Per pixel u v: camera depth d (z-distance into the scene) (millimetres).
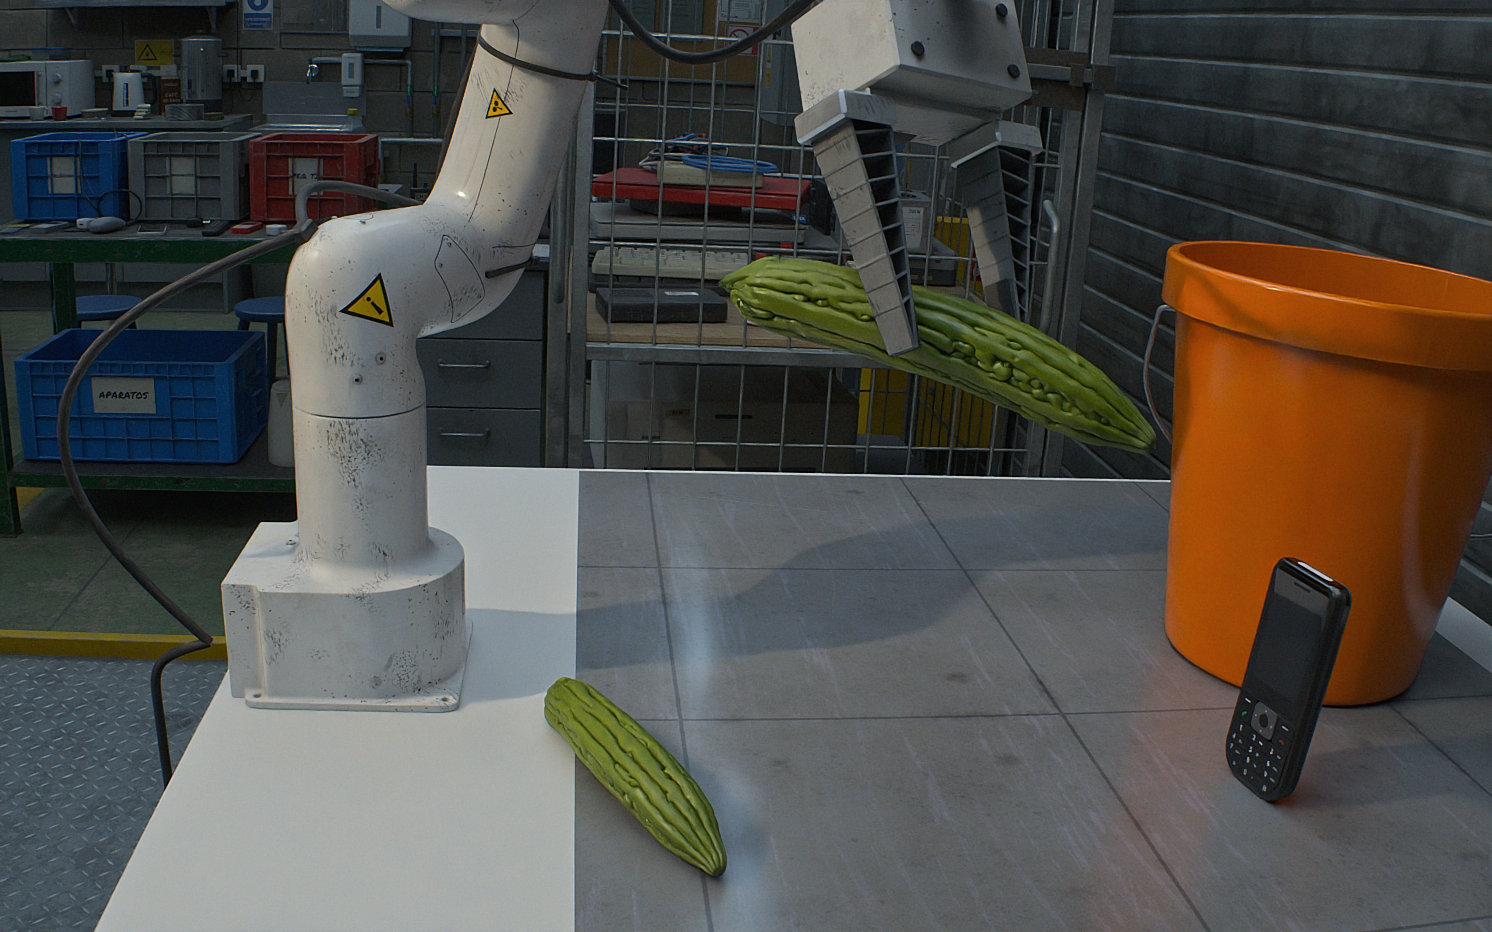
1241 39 1921
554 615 918
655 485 1191
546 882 623
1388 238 1555
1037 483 1273
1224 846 683
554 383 1682
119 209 3269
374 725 751
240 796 666
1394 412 756
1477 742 805
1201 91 2059
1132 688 861
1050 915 619
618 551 1034
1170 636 922
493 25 764
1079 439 522
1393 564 798
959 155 575
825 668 863
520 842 653
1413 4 1491
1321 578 695
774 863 649
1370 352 737
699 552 1044
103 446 3295
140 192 3249
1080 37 1641
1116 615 977
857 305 538
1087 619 966
